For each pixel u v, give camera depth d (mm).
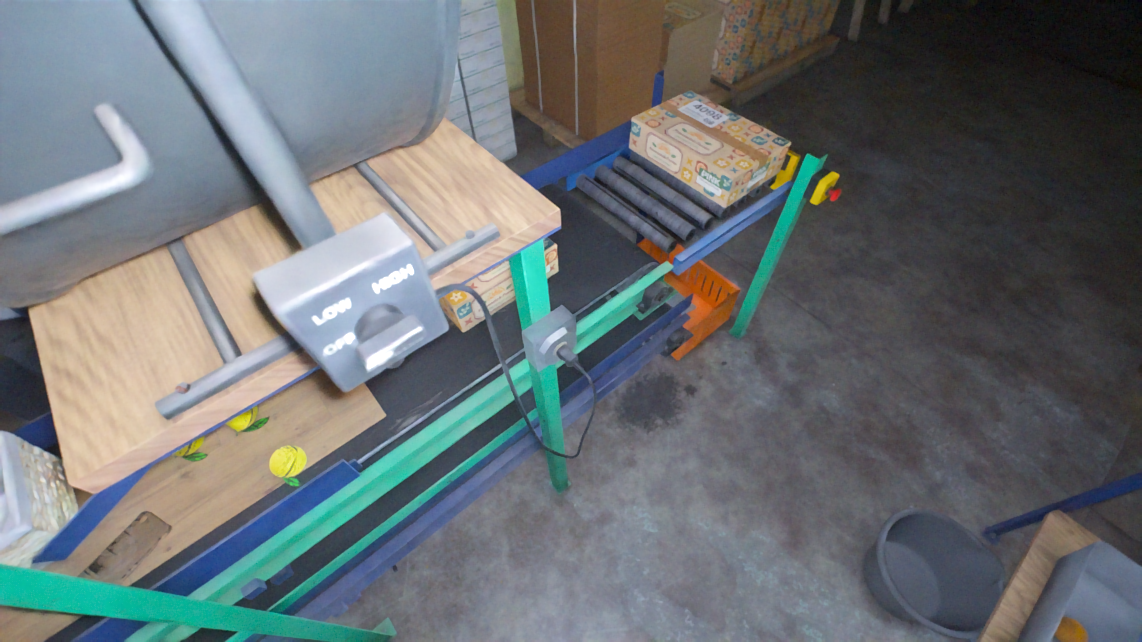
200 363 572
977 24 4180
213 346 587
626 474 1813
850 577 1609
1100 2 4477
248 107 264
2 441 871
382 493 1059
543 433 1386
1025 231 2620
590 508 1738
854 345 2168
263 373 565
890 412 1971
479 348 1171
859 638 1508
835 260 2482
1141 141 3135
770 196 1571
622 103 2759
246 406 575
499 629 1517
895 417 1958
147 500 951
